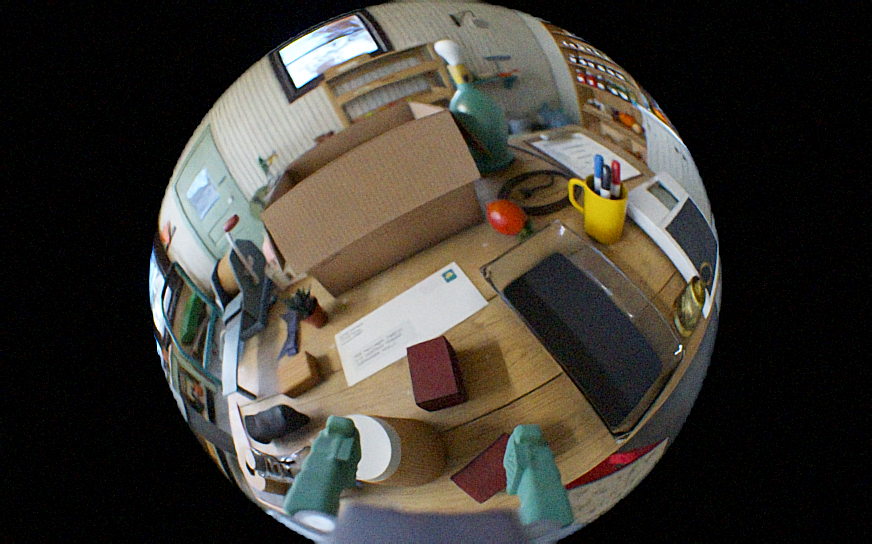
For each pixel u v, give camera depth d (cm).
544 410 26.3
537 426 11.8
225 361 38.9
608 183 28.4
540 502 5.6
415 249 47.9
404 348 37.7
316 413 35.1
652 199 32.1
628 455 37.5
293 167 48.6
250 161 172.0
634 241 34.5
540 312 33.7
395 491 24.4
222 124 116.0
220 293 48.3
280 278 56.0
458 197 43.3
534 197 48.5
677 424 44.4
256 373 44.5
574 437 22.6
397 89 181.4
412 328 39.4
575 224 41.2
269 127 158.0
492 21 120.2
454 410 30.2
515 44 153.2
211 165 143.3
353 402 34.8
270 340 49.0
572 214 42.8
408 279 45.9
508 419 27.3
